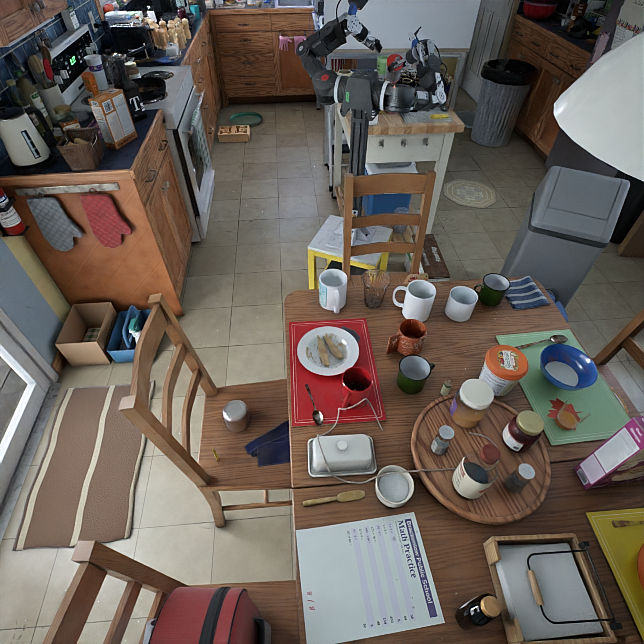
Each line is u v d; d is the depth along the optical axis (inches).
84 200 68.32
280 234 114.65
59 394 79.00
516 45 151.92
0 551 60.20
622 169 13.03
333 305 53.07
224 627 27.58
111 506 64.58
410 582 32.98
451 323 52.37
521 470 34.45
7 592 56.64
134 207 71.58
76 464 69.29
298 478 38.81
